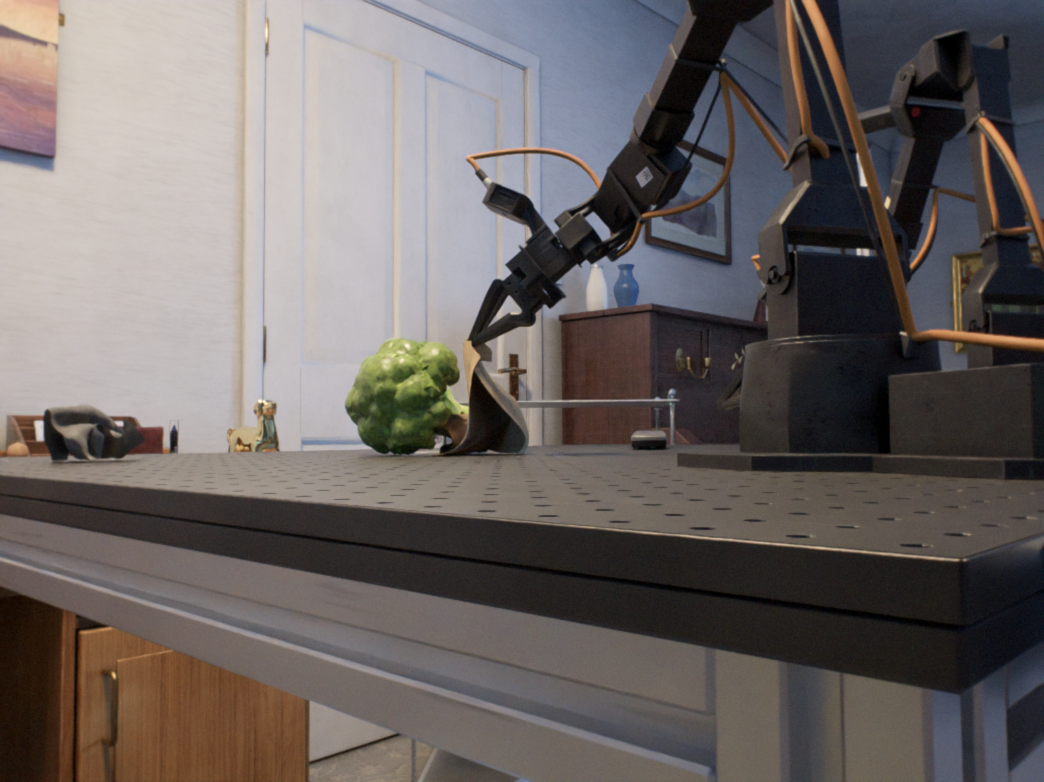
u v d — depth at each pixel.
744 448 0.593
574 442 2.886
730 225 3.823
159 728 1.357
